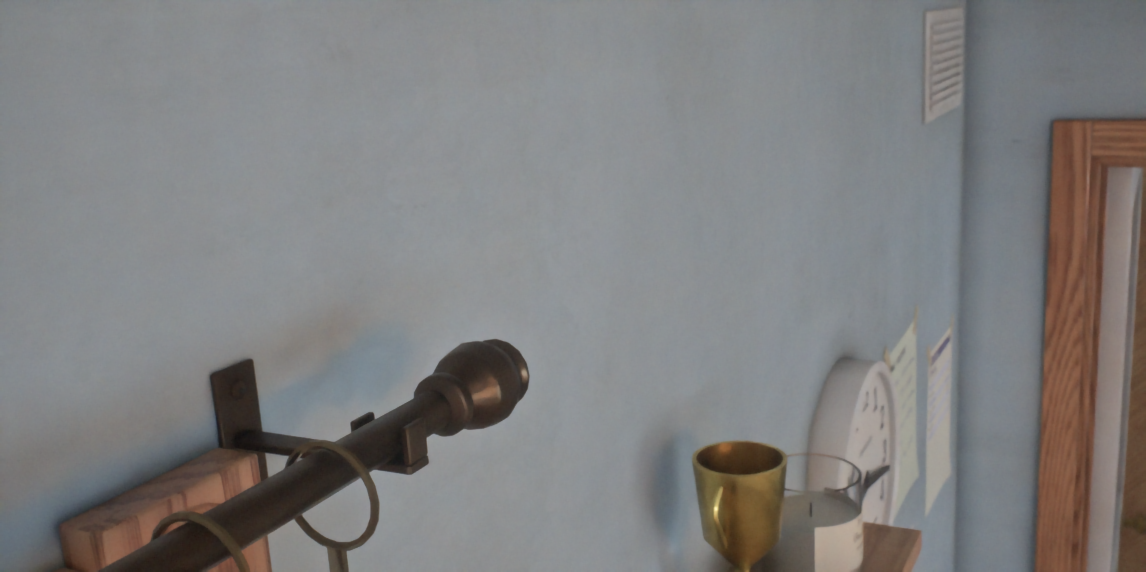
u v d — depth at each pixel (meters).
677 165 0.847
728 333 0.970
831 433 1.213
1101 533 2.180
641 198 0.792
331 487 0.381
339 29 0.497
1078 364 1.991
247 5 0.447
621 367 0.779
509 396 0.462
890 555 1.014
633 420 0.803
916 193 1.655
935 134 1.758
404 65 0.540
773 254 1.069
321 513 0.505
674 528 0.885
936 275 1.840
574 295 0.710
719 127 0.921
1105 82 1.878
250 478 0.433
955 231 1.979
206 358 0.439
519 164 0.640
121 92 0.396
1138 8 1.829
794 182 1.115
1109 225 2.044
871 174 1.399
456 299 0.591
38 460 0.375
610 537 0.780
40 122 0.368
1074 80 1.899
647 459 0.829
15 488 0.368
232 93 0.443
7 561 0.367
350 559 0.526
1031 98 1.936
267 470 0.469
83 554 0.378
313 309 0.492
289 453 0.437
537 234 0.663
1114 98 1.878
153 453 0.419
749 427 1.035
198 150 0.429
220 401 0.443
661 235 0.828
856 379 1.257
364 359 0.526
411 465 0.413
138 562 0.315
